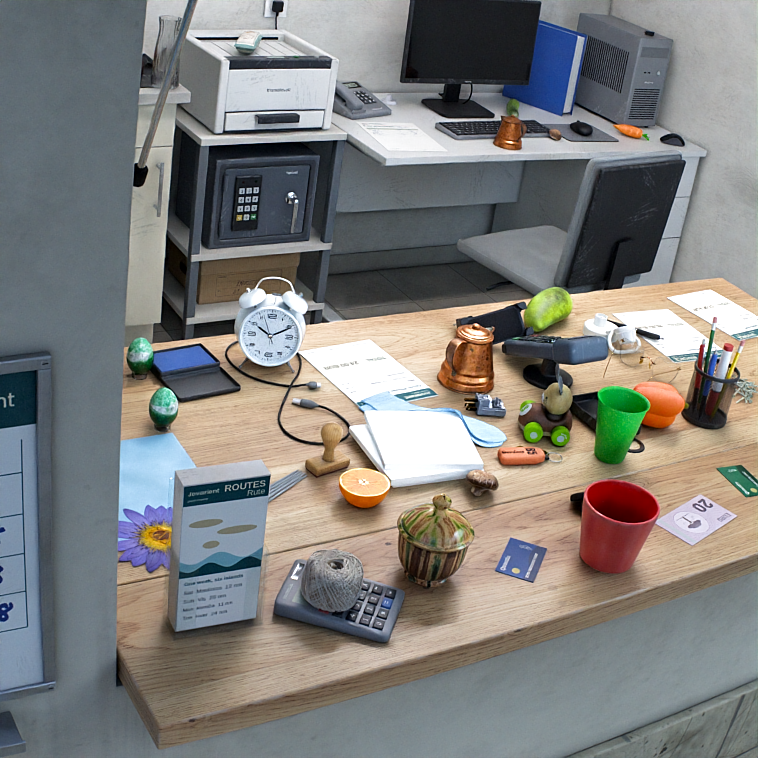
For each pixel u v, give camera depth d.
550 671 1.782
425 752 1.721
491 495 1.737
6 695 1.254
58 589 1.237
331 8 4.091
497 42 4.174
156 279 3.645
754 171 4.171
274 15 3.984
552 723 1.861
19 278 1.049
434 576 1.500
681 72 4.415
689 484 1.842
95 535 1.228
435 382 2.024
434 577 1.502
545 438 1.908
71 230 1.054
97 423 1.165
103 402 1.157
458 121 4.142
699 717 2.078
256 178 3.714
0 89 0.957
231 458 1.726
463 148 3.855
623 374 2.155
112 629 1.301
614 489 1.639
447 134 3.961
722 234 4.354
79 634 1.280
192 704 1.273
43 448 1.133
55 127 0.999
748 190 4.210
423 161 3.718
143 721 1.282
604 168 3.387
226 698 1.290
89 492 1.199
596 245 3.550
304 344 2.079
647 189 3.560
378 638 1.410
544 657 1.755
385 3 4.188
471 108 4.274
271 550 1.546
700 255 4.470
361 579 1.435
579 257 3.529
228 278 3.914
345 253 4.631
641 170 3.490
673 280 4.617
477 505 1.709
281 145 3.840
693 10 4.306
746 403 2.123
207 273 3.858
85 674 1.312
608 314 2.388
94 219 1.061
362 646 1.403
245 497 1.319
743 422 2.055
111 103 1.015
